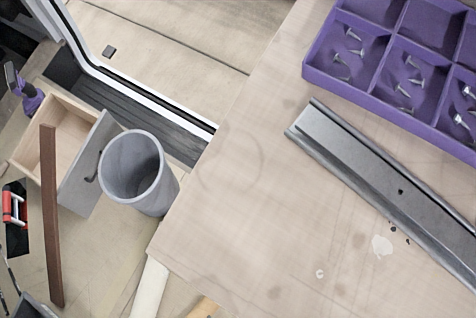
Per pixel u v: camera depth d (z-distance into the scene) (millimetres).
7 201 1385
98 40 2464
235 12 2366
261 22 2314
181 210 378
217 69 2250
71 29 1665
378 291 328
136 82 1819
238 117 400
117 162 1239
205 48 2309
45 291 1327
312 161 374
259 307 339
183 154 1662
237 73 2222
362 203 355
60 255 1363
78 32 1746
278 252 352
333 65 399
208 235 366
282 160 379
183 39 2356
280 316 334
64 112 1531
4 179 1505
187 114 1723
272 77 409
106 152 1172
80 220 1395
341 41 407
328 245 347
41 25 1606
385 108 359
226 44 2297
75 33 1710
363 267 337
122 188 1278
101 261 1334
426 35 396
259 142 388
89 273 1326
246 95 407
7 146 1556
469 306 309
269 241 356
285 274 345
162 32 2399
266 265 350
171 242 369
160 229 375
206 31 2350
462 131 357
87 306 1290
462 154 341
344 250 344
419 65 386
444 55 385
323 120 372
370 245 342
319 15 426
